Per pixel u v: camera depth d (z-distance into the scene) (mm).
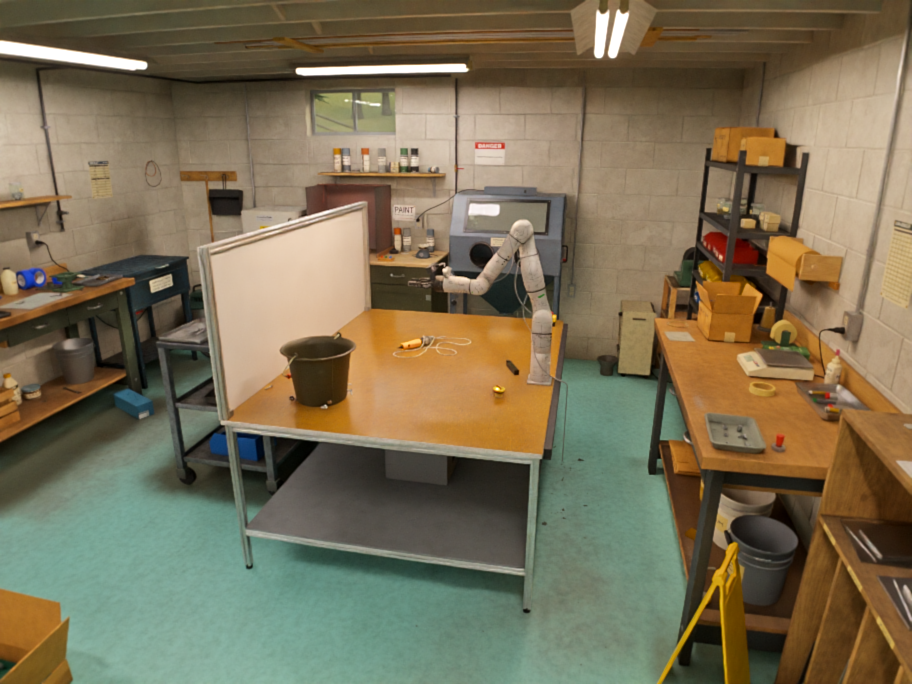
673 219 4835
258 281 2689
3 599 2084
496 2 2544
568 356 5361
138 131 4989
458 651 2274
